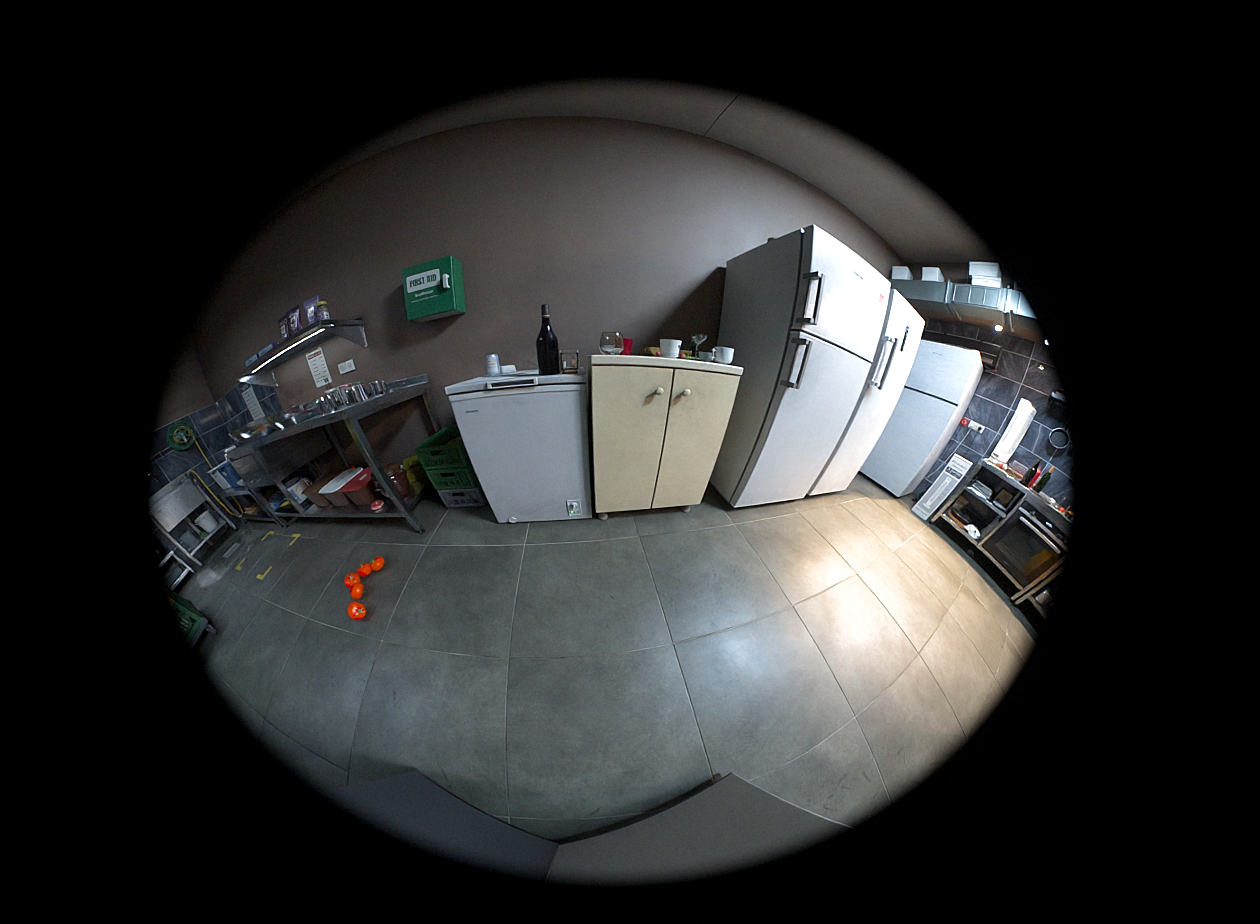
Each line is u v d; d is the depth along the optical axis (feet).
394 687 1.219
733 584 2.824
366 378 3.152
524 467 3.143
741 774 0.692
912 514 3.800
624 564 3.210
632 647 2.116
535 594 2.699
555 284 2.929
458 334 3.188
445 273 2.114
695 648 2.062
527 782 0.702
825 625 1.997
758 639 2.049
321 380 2.728
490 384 2.273
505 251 2.326
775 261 1.781
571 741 1.151
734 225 2.160
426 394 3.614
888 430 4.561
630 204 1.932
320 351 2.321
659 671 1.847
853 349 2.115
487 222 1.840
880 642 1.483
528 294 2.975
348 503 3.075
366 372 3.072
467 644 1.949
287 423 1.557
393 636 1.766
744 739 1.032
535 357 3.806
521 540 3.548
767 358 2.712
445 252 2.045
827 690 1.238
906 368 2.301
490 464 3.019
